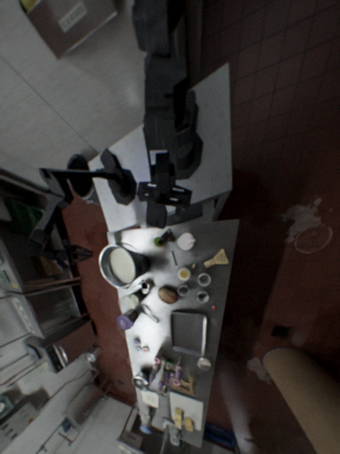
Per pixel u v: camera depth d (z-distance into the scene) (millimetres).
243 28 778
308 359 1236
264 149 927
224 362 1745
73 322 2239
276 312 1296
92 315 2370
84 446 2363
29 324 1607
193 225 522
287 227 1037
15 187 1518
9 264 1242
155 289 698
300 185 932
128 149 624
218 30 810
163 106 144
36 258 1648
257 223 1092
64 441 2431
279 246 1098
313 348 1303
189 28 633
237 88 868
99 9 413
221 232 498
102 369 3019
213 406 2158
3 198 1510
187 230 536
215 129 501
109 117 771
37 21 432
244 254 1206
